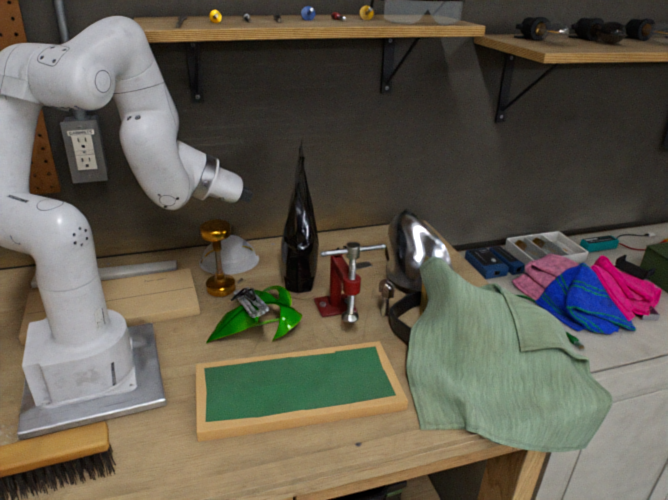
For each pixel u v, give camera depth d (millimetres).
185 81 1028
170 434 730
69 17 921
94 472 664
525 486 937
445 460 827
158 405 769
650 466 1236
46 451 623
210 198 1157
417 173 1278
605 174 1453
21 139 721
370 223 1307
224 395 772
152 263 1108
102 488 652
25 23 905
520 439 752
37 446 629
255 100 1085
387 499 1312
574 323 1135
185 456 699
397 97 1171
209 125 1082
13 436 717
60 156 1026
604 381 1003
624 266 1273
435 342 844
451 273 867
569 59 963
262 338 919
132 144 765
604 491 1226
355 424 755
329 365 834
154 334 901
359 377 811
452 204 1351
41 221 660
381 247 864
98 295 741
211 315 973
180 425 745
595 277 1156
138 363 834
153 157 781
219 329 910
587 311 1111
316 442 725
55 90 652
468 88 1210
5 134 700
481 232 1423
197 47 883
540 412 773
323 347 901
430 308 892
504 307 857
